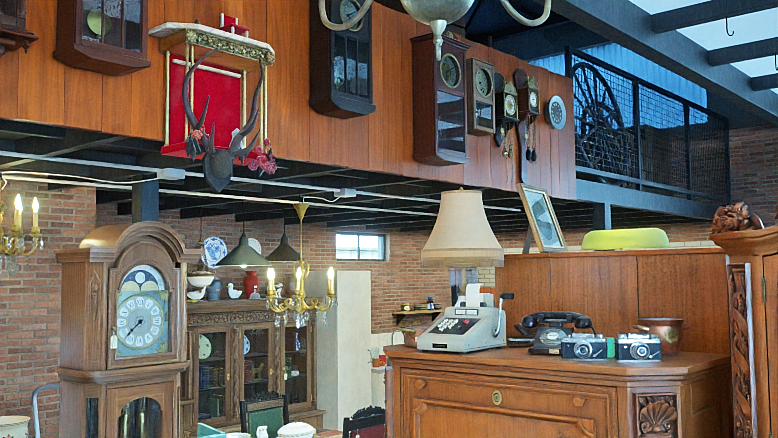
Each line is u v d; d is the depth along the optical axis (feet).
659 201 21.920
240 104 10.605
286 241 19.737
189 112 9.214
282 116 11.176
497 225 27.503
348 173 14.661
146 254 11.454
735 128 26.999
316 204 18.309
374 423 16.347
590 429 7.283
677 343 7.990
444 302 32.471
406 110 13.356
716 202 27.308
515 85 16.065
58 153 10.823
